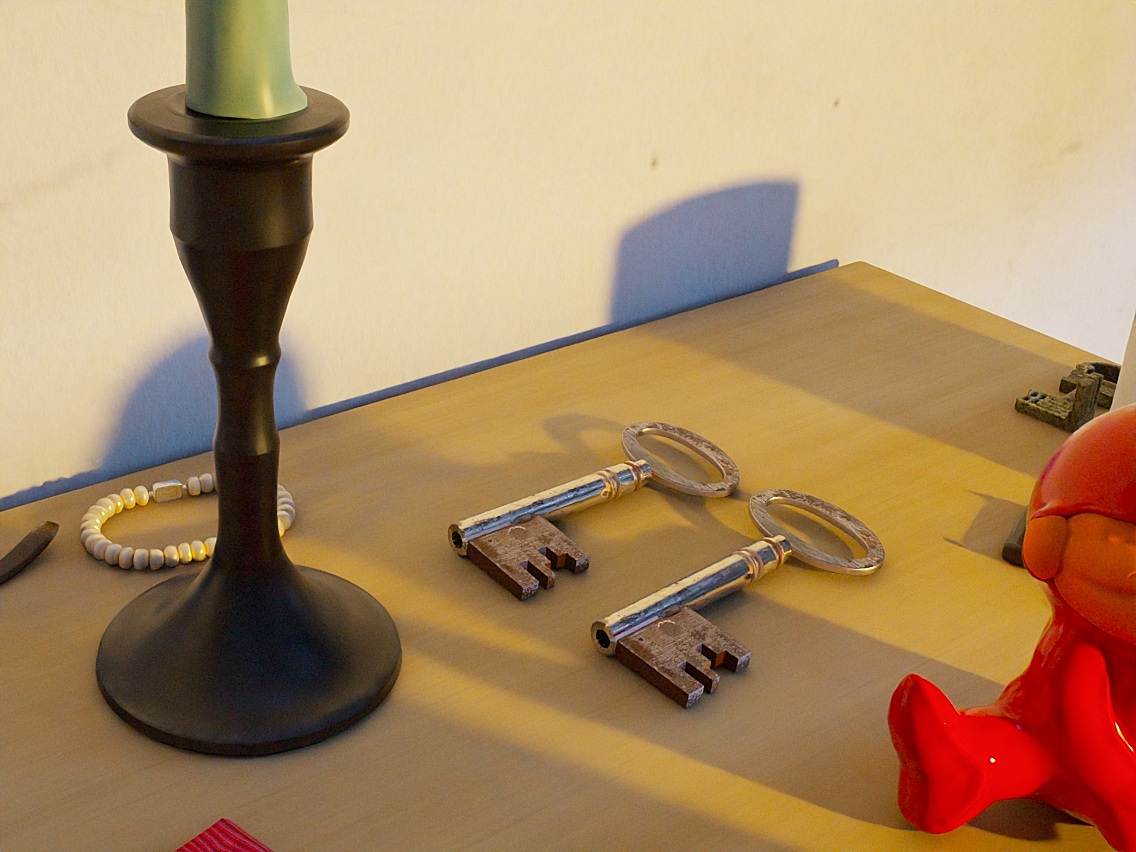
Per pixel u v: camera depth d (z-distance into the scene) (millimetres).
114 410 579
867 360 694
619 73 675
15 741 433
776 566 522
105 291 557
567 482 558
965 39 823
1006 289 945
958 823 406
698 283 762
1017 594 523
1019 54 859
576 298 711
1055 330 1003
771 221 779
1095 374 636
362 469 584
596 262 711
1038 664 403
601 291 720
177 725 433
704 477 589
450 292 661
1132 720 395
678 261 746
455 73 619
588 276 711
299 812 411
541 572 513
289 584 455
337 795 418
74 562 518
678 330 717
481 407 636
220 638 445
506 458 597
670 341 705
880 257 850
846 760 440
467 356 682
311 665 449
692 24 691
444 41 609
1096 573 384
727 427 628
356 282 627
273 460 438
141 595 491
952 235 886
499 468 589
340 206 608
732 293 781
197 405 601
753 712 458
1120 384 594
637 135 696
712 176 738
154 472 576
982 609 513
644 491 577
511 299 686
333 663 454
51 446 567
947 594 521
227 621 446
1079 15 882
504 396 646
